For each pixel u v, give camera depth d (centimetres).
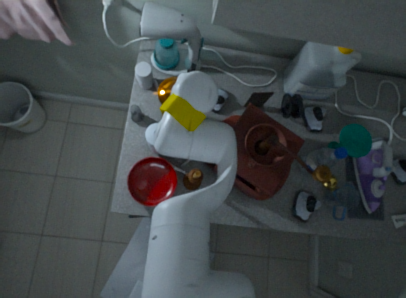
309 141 102.0
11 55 133.2
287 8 41.4
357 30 44.3
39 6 82.1
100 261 167.3
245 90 103.3
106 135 183.9
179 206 39.9
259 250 180.2
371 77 111.3
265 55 107.5
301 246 184.1
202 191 42.1
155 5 78.8
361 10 40.2
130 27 102.8
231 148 48.6
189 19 78.9
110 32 107.1
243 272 176.1
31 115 160.0
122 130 185.9
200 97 48.2
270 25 45.3
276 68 106.9
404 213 100.6
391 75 115.2
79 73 144.1
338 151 79.1
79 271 164.8
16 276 160.2
